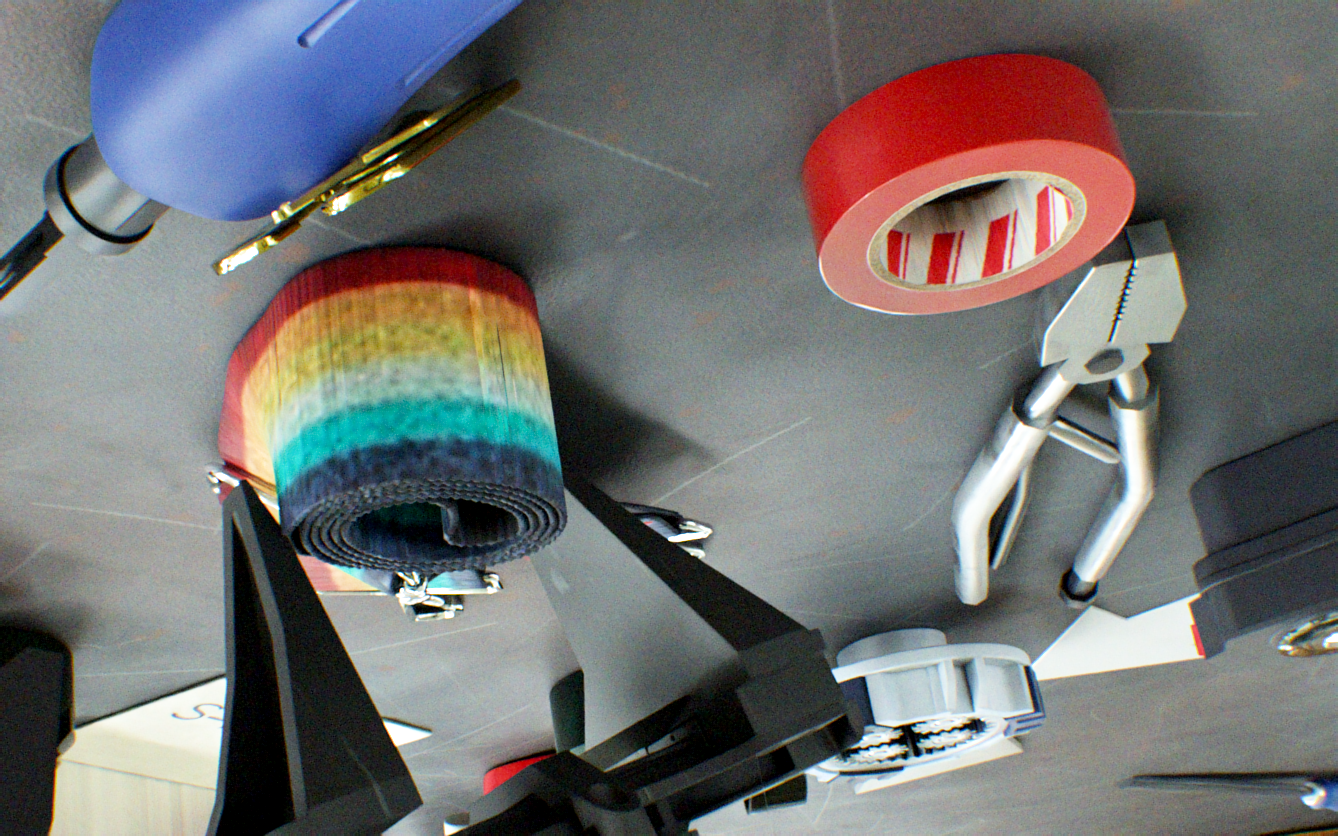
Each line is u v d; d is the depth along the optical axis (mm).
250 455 386
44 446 388
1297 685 824
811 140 320
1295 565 496
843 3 283
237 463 393
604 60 288
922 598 595
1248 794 1049
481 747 690
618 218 336
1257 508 506
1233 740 927
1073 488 516
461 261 336
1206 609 526
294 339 332
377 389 319
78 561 453
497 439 323
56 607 481
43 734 61
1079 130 300
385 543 347
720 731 359
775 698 359
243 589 334
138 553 454
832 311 386
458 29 226
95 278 326
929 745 645
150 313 341
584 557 373
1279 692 832
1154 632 682
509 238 336
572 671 611
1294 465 501
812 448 457
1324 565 491
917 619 617
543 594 531
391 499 319
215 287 336
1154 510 546
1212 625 524
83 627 499
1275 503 503
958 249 344
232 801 320
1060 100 301
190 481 417
